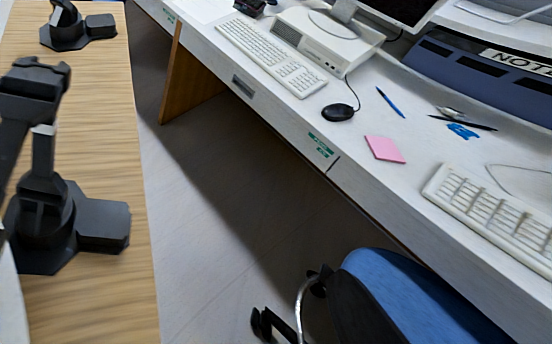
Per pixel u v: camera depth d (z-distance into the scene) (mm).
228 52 1298
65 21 1252
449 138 1087
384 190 937
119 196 851
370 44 1278
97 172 895
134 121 1033
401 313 918
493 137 1118
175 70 1692
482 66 1195
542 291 839
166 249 1460
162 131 1932
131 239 776
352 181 1020
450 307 956
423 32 1450
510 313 881
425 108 1175
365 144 1026
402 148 1031
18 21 1352
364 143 1028
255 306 1351
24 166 886
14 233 753
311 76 1199
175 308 1312
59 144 947
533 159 1081
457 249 873
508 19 1182
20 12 1399
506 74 1173
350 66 1213
